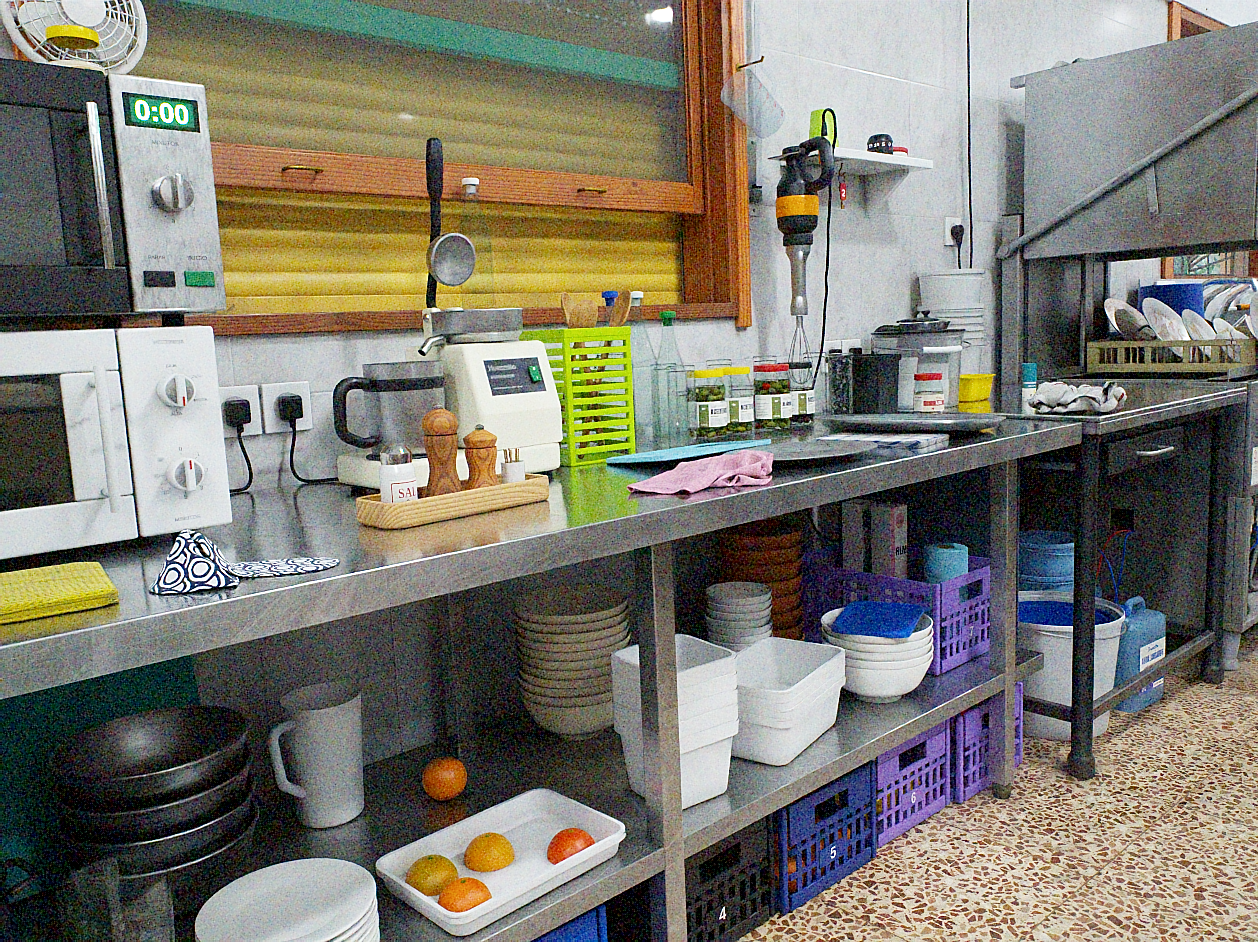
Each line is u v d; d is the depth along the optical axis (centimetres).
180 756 146.3
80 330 113.2
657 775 146.1
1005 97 322.5
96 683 153.9
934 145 297.8
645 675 145.3
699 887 163.8
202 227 120.2
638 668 156.3
